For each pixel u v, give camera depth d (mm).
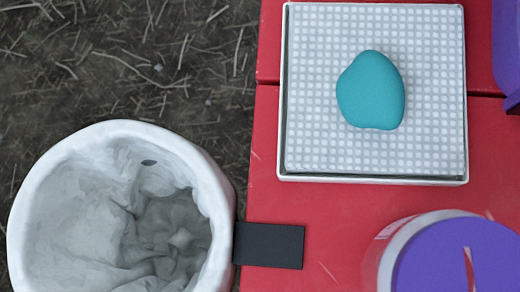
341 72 371
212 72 1192
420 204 383
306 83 371
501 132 389
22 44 1231
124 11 1232
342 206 386
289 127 366
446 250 260
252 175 394
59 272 410
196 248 578
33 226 398
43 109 1198
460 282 256
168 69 1199
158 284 512
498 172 384
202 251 566
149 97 1189
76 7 1239
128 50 1213
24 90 1209
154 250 563
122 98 1192
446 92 364
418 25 375
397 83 343
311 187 390
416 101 364
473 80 398
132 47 1214
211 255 370
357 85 349
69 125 1187
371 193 386
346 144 361
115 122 397
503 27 363
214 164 412
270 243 380
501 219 378
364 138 361
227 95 1179
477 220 262
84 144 397
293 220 386
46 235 423
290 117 367
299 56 375
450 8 376
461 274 257
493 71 380
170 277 567
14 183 1168
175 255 577
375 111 342
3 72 1220
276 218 387
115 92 1196
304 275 378
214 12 1219
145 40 1216
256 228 383
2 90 1212
